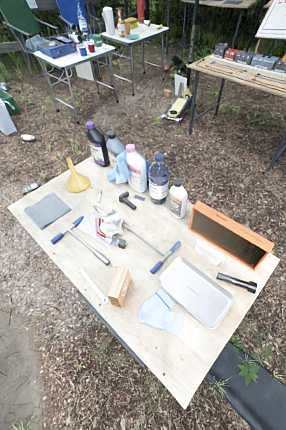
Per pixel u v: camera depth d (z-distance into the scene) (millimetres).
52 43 2622
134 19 3247
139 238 949
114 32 3122
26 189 2254
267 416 1233
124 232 969
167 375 660
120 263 881
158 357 688
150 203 1066
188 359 683
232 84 3664
